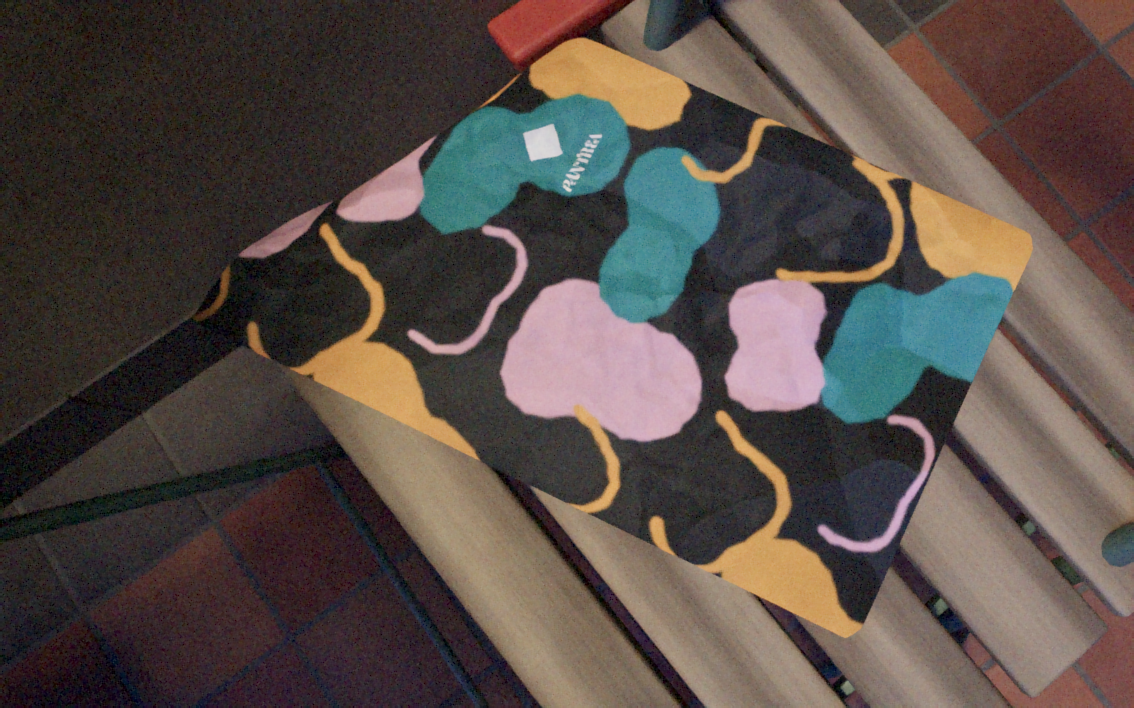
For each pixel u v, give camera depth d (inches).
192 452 31.56
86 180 22.26
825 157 14.17
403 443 13.53
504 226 13.99
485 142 14.16
